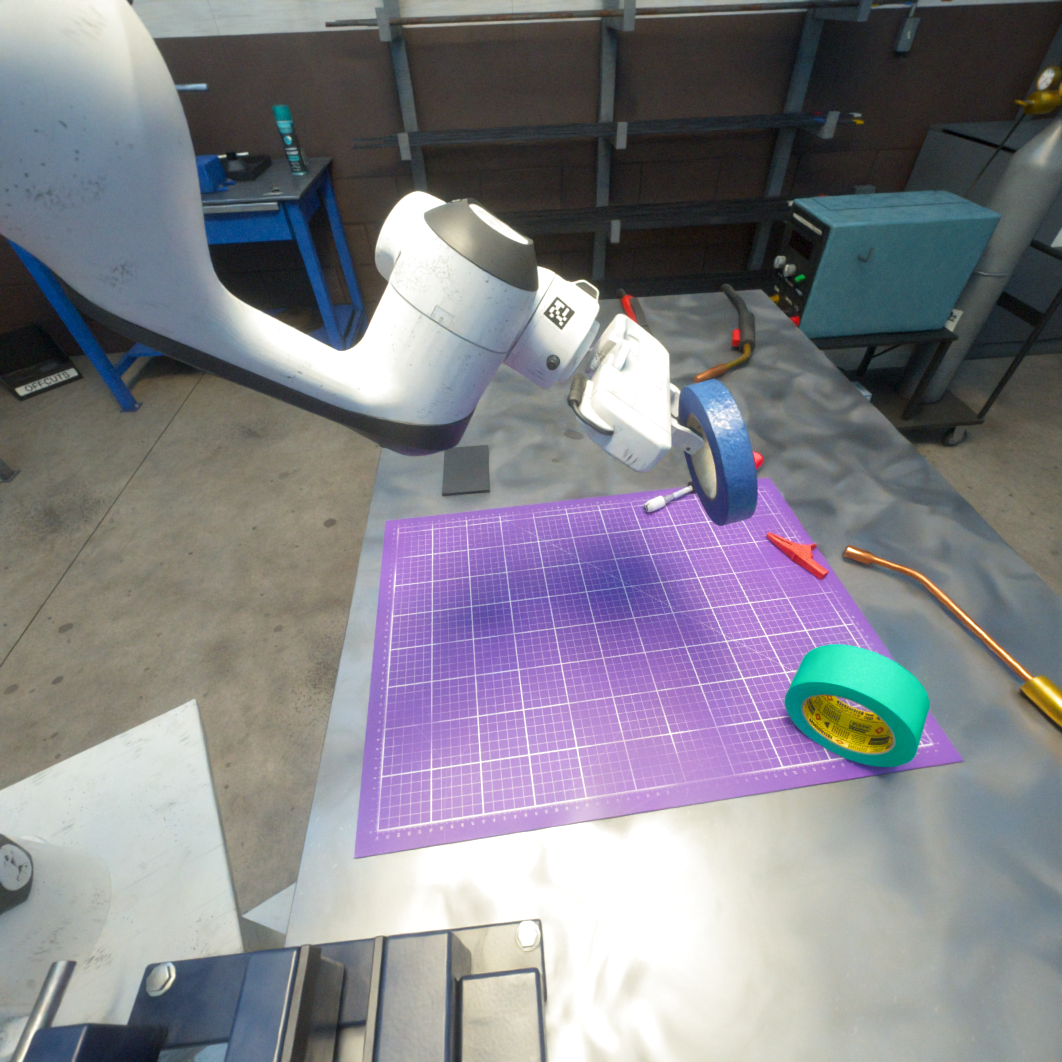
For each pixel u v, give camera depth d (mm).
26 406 2739
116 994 463
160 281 253
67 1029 330
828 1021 409
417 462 908
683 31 2353
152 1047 381
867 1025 407
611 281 2982
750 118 2445
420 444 400
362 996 408
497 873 483
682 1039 404
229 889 515
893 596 686
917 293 1847
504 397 1045
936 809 510
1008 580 699
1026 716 571
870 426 946
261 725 1503
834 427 947
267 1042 315
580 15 1996
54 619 1783
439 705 595
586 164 2675
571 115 2529
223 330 290
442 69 2370
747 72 2475
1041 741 552
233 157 2346
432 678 619
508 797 525
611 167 2691
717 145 2668
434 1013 322
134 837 549
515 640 652
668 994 422
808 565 709
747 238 2994
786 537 760
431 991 329
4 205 207
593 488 849
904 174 2835
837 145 2715
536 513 808
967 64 2528
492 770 544
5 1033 441
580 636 653
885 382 2402
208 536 2039
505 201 2756
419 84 2399
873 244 1715
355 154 2560
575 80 2439
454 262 335
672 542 759
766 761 543
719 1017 412
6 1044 435
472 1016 342
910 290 1837
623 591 700
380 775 544
